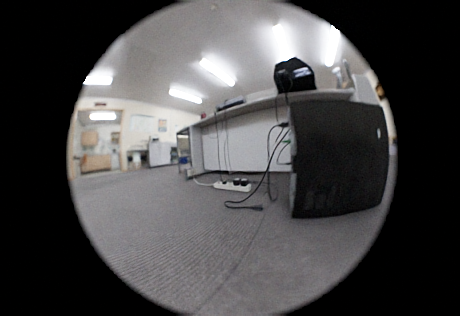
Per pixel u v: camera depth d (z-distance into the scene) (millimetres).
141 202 400
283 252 145
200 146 1298
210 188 713
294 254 127
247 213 363
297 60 346
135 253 91
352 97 261
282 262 117
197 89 2651
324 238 128
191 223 301
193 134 1194
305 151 236
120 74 708
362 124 109
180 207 419
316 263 73
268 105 743
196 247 188
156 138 2482
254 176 964
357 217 103
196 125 1162
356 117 121
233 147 1057
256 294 52
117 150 2728
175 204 445
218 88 2791
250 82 2537
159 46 691
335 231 125
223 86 2705
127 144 2002
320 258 79
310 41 574
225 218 340
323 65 1056
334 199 183
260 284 74
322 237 135
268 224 273
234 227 283
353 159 145
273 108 783
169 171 1703
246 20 500
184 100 3155
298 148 246
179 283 65
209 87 2662
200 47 1077
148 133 2696
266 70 1914
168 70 1465
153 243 159
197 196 567
